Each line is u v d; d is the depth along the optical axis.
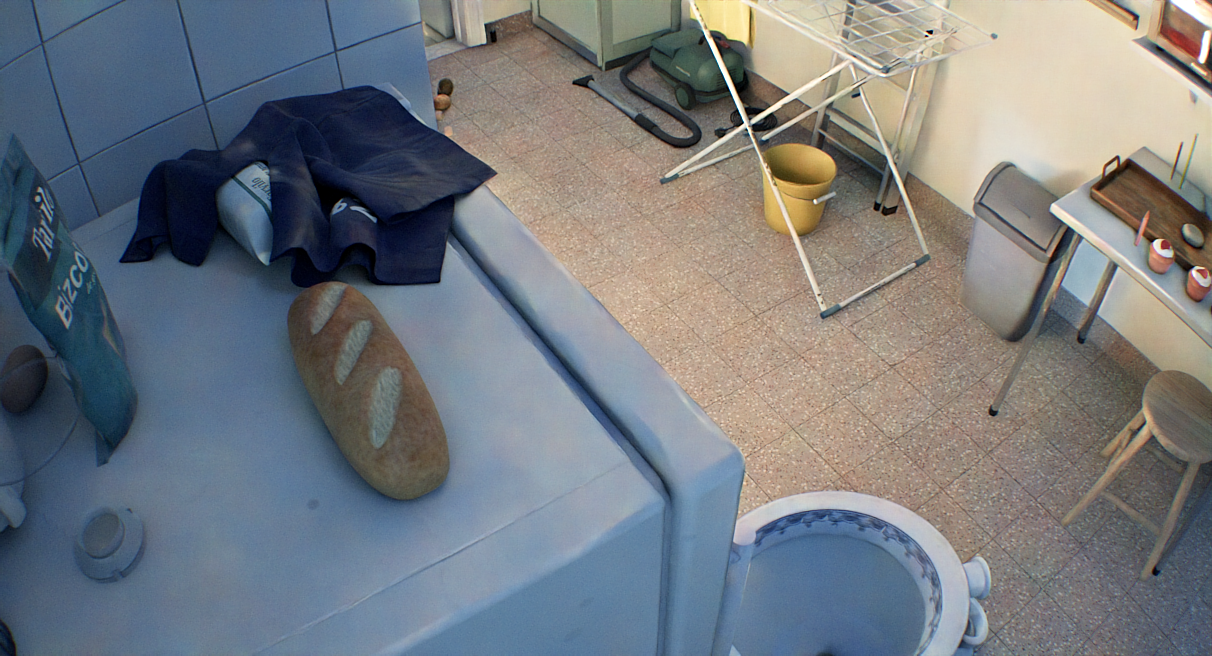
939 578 1.407
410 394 0.505
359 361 0.516
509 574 0.468
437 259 0.651
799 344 2.590
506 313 0.612
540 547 0.480
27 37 0.620
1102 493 1.970
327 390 0.513
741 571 0.736
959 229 2.924
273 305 0.625
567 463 0.520
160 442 0.536
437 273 0.640
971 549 2.071
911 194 3.065
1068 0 2.075
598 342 0.594
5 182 0.438
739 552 0.712
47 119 0.691
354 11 0.835
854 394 2.447
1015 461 2.253
